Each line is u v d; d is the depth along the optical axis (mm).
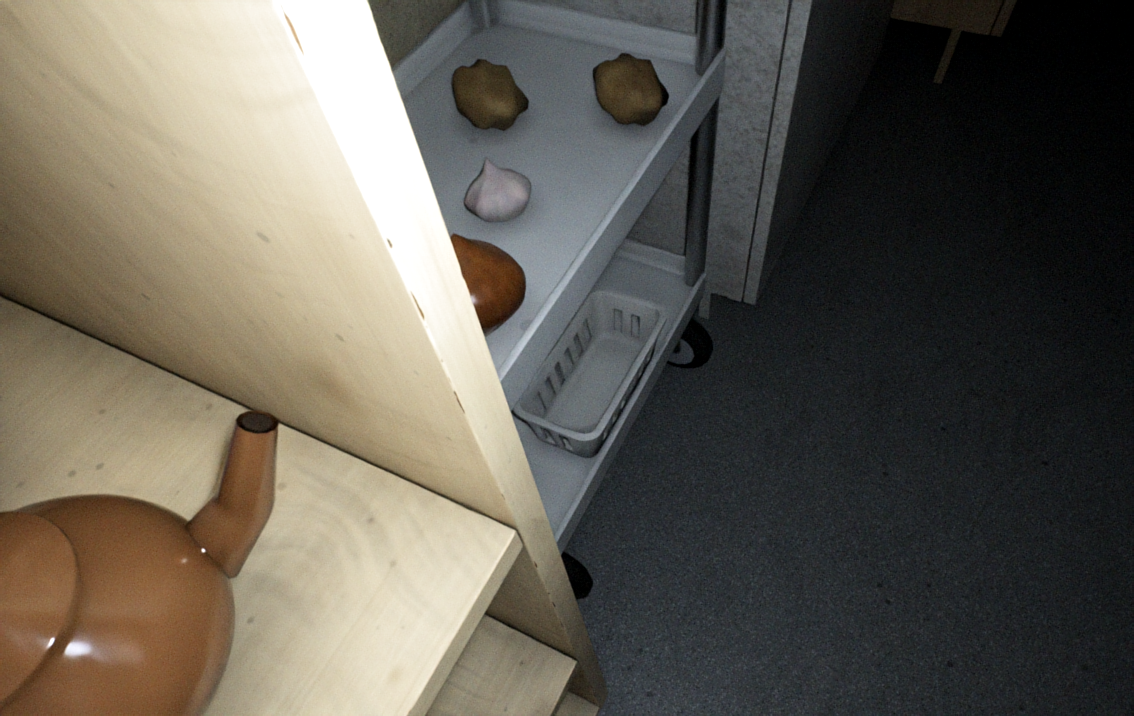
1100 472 851
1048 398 910
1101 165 1139
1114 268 1021
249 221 164
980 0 1146
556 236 518
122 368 336
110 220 205
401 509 286
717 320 1013
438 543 277
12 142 191
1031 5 1400
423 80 637
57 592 189
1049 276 1020
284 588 271
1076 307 987
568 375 773
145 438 313
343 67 117
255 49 112
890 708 724
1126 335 956
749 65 670
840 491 858
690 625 781
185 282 220
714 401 939
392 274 153
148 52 127
